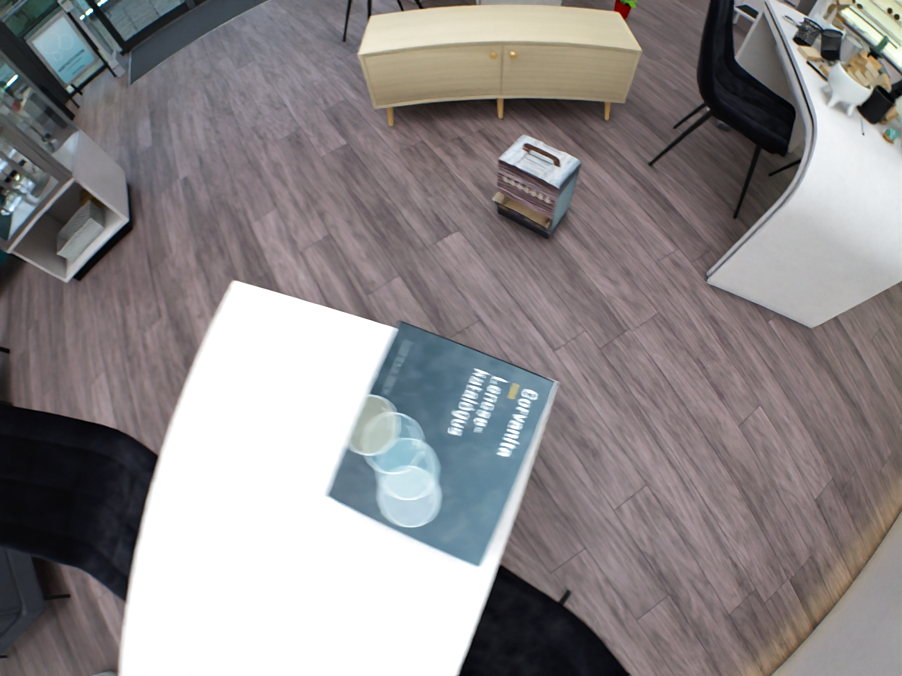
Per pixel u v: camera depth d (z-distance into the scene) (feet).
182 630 1.473
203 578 1.539
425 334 1.590
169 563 1.545
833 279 3.414
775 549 3.892
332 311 1.817
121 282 4.608
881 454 4.118
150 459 2.560
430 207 4.756
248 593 1.535
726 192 4.928
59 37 4.053
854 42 2.355
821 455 4.123
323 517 1.621
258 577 1.554
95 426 2.338
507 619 2.426
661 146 5.083
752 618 3.723
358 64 5.535
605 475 4.086
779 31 2.799
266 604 1.528
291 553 1.583
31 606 2.745
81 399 4.204
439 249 4.619
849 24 4.361
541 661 2.341
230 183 4.939
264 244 4.667
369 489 1.514
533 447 1.692
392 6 6.094
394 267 4.567
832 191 2.524
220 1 6.859
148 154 5.244
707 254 4.671
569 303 4.481
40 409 4.158
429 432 1.538
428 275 4.544
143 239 4.771
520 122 5.120
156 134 5.375
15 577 2.712
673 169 4.982
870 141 2.292
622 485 4.064
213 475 1.647
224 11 6.603
